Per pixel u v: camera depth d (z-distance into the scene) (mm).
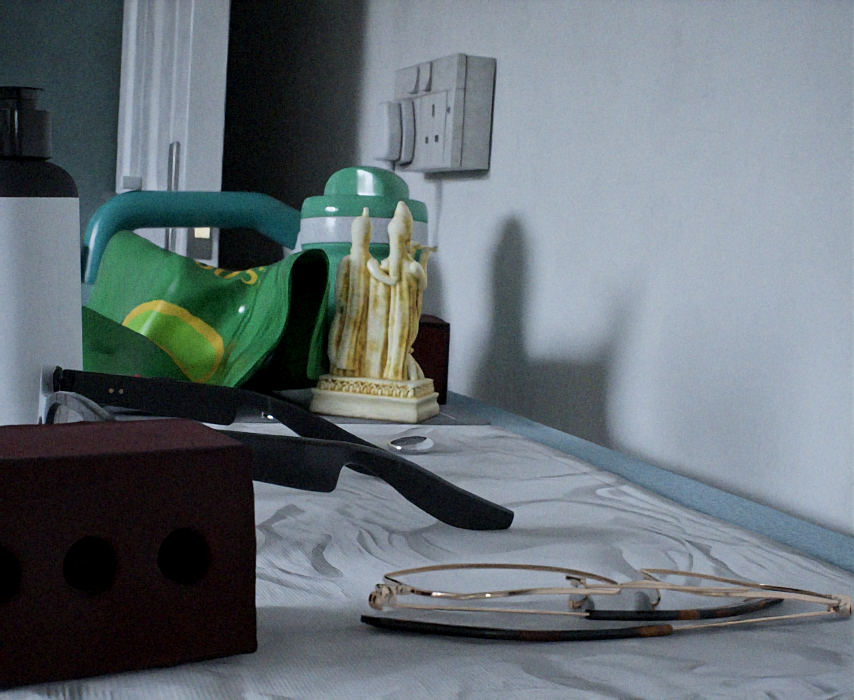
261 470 424
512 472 604
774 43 676
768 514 558
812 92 646
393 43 1255
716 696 314
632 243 812
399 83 1129
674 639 362
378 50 1298
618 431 824
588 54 874
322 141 1482
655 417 781
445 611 377
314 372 755
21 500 294
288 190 1621
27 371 559
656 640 361
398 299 754
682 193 759
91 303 921
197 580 313
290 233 1062
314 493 533
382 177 906
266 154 1737
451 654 338
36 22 3045
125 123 1851
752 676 331
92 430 335
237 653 319
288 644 339
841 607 386
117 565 306
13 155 558
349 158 1381
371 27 1322
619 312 826
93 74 3101
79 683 301
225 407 563
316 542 451
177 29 1375
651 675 328
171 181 1288
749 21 698
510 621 371
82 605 302
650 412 787
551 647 349
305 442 429
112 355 725
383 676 317
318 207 899
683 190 758
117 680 304
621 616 361
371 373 761
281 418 566
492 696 306
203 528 312
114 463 302
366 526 480
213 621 316
